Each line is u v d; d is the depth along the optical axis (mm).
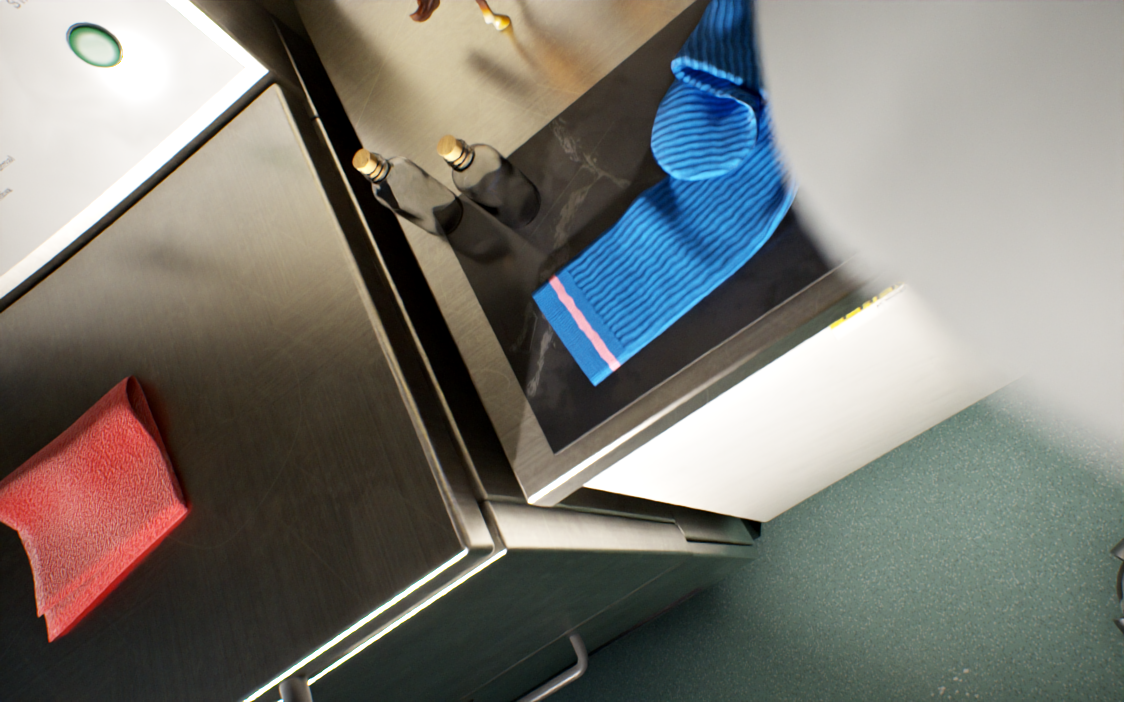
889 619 1211
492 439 613
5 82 663
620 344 520
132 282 720
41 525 664
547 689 990
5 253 758
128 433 646
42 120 687
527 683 1177
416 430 538
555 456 529
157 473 632
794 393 680
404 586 509
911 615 1200
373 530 532
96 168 724
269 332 627
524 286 574
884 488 1259
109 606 622
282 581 555
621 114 575
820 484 1152
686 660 1326
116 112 696
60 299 759
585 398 527
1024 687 1126
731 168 511
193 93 700
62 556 649
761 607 1295
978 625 1162
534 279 571
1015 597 1152
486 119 637
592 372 524
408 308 631
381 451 546
